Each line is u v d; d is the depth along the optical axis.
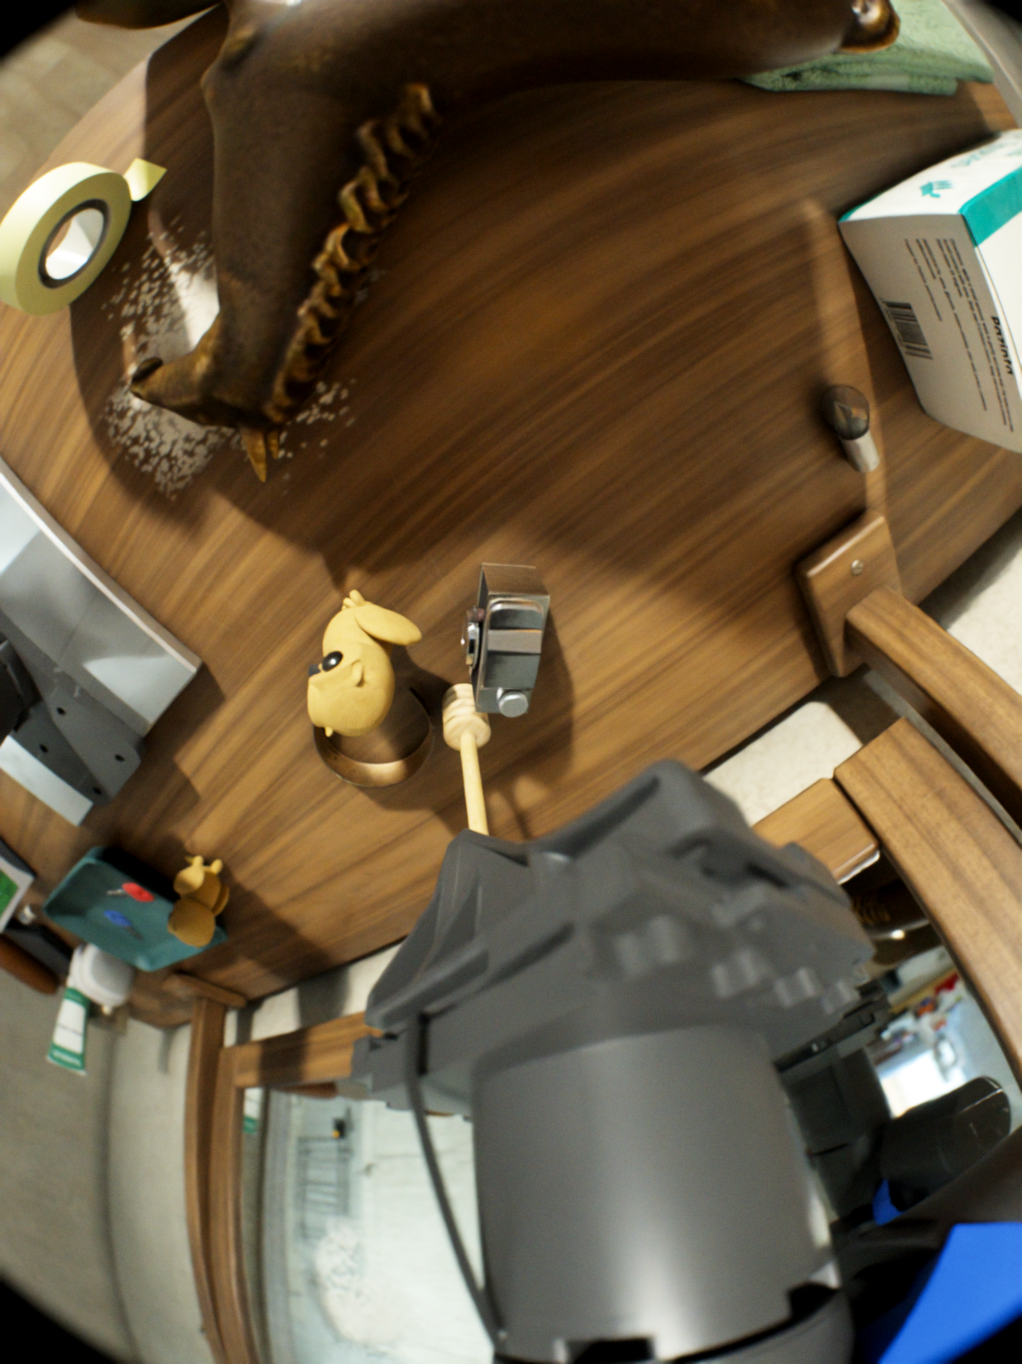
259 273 0.091
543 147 0.108
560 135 0.105
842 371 0.170
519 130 0.102
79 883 0.271
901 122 0.084
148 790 0.234
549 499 0.189
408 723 0.239
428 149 0.081
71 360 0.110
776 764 0.293
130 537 0.159
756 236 0.133
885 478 0.205
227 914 0.317
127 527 0.156
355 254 0.097
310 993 0.416
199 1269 0.123
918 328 0.140
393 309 0.137
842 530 0.214
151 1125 0.403
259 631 0.197
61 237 0.076
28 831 0.236
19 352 0.097
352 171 0.073
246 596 0.186
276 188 0.072
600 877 0.056
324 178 0.072
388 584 0.197
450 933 0.113
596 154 0.111
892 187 0.107
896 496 0.212
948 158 0.086
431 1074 0.064
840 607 0.227
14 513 0.126
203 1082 0.308
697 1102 0.050
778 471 0.196
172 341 0.122
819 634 0.246
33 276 0.063
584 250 0.134
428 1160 0.050
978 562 0.260
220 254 0.088
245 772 0.239
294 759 0.240
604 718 0.261
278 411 0.124
